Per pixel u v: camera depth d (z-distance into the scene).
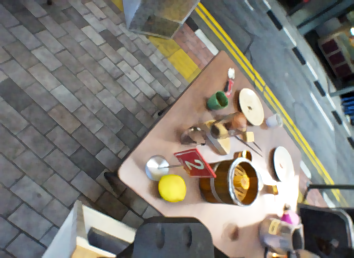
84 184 0.957
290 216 0.594
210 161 0.528
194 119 0.543
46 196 0.842
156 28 1.519
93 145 1.048
